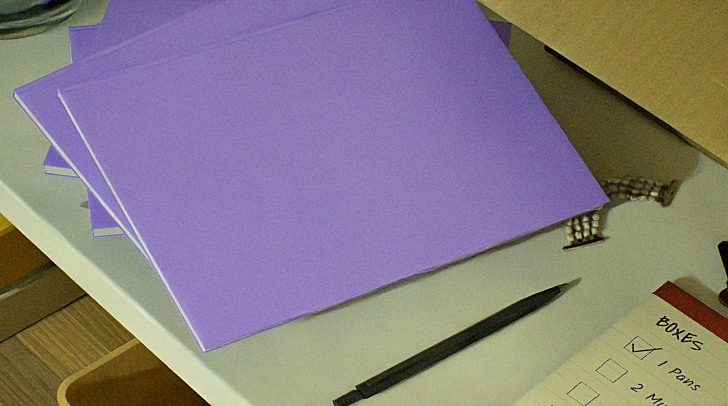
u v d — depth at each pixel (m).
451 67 0.759
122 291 0.731
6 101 0.810
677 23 0.681
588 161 0.808
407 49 0.758
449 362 0.715
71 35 0.823
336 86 0.740
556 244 0.768
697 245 0.773
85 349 1.537
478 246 0.721
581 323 0.735
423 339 0.723
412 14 0.767
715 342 0.723
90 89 0.709
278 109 0.727
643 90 0.686
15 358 1.524
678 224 0.782
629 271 0.759
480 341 0.724
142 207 0.690
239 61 0.733
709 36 0.674
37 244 0.792
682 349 0.719
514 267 0.756
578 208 0.742
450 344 0.712
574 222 0.775
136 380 1.138
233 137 0.716
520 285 0.749
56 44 0.842
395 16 0.764
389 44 0.757
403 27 0.763
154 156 0.702
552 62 0.858
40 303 1.513
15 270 1.349
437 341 0.723
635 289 0.751
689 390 0.703
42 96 0.712
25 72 0.826
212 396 0.724
